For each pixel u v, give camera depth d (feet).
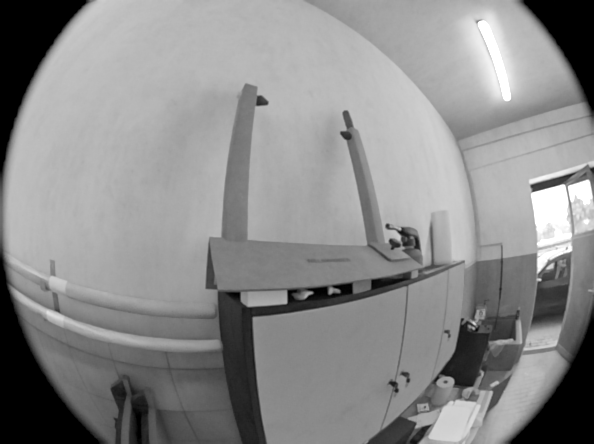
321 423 0.804
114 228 0.910
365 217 1.827
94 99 0.747
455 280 2.380
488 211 6.860
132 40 0.876
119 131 0.955
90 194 0.797
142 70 1.032
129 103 0.992
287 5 2.402
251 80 1.701
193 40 1.338
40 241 0.394
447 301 2.100
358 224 2.177
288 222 1.699
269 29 1.981
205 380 1.013
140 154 1.072
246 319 0.751
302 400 0.788
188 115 1.316
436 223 2.819
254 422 0.611
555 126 2.529
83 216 0.746
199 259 1.252
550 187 3.954
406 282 1.456
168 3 1.042
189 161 1.300
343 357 0.992
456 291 2.408
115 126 0.928
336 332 0.993
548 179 3.961
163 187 1.168
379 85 3.371
